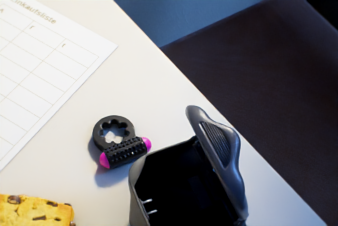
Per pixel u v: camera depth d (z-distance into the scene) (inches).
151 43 24.33
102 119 21.57
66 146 21.17
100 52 23.77
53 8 25.03
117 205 19.99
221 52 37.95
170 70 23.57
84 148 21.18
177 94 22.90
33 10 24.81
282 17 40.20
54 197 19.98
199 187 18.35
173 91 22.97
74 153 21.03
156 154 18.71
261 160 21.46
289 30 39.54
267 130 34.70
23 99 22.15
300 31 39.57
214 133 15.90
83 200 20.00
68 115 21.95
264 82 36.78
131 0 44.91
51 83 22.68
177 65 37.04
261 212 20.25
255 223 20.00
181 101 22.72
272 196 20.64
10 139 21.11
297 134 34.70
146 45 24.23
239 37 38.82
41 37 23.99
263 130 34.68
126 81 23.08
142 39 24.41
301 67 37.73
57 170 20.58
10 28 24.14
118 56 23.78
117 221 19.65
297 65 37.80
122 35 24.45
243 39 38.75
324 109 35.92
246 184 20.84
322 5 57.82
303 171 33.27
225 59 37.63
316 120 35.40
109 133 21.63
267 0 41.18
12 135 21.21
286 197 20.66
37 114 21.81
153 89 22.95
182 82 23.26
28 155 20.84
